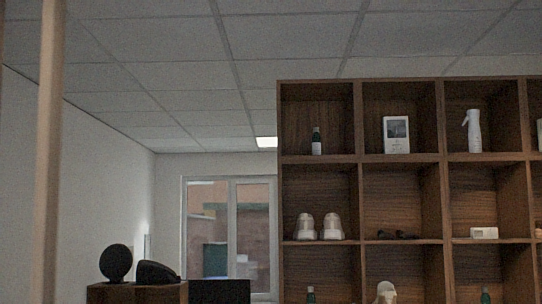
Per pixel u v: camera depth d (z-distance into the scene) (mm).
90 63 2871
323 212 2609
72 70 2995
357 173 2315
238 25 2358
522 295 2324
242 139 5384
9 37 2471
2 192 2856
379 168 2521
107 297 4367
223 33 2449
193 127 4721
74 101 3720
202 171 6286
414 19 2311
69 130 3768
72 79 3172
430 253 2438
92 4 2122
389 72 3102
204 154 6311
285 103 2684
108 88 3386
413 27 2403
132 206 5316
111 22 2309
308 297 2346
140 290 4198
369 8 2191
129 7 2154
